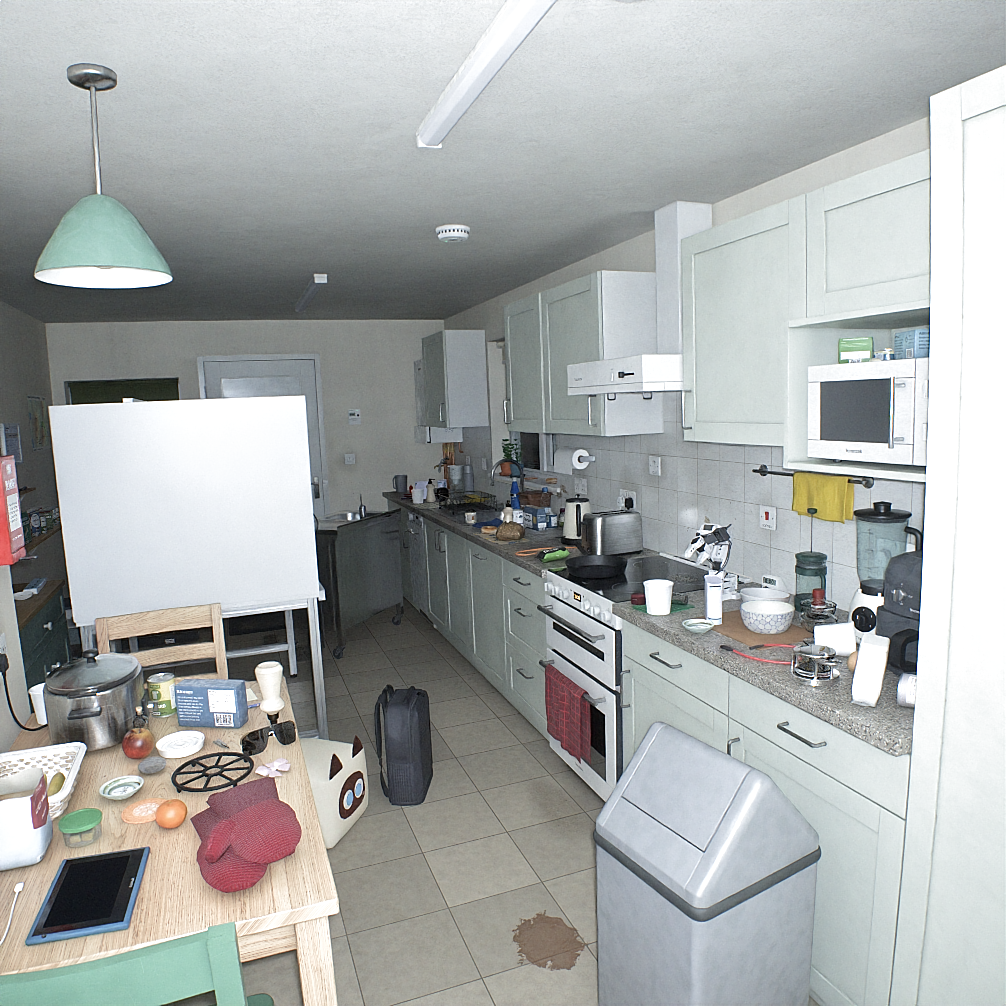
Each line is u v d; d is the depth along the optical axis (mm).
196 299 4567
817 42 1489
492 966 2054
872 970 1585
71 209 1468
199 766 1767
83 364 5336
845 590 2334
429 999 1937
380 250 3424
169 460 2800
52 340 5242
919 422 1619
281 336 5827
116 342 5401
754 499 2720
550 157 2203
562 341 3442
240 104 1707
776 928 1497
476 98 1655
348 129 1908
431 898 2366
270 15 1316
